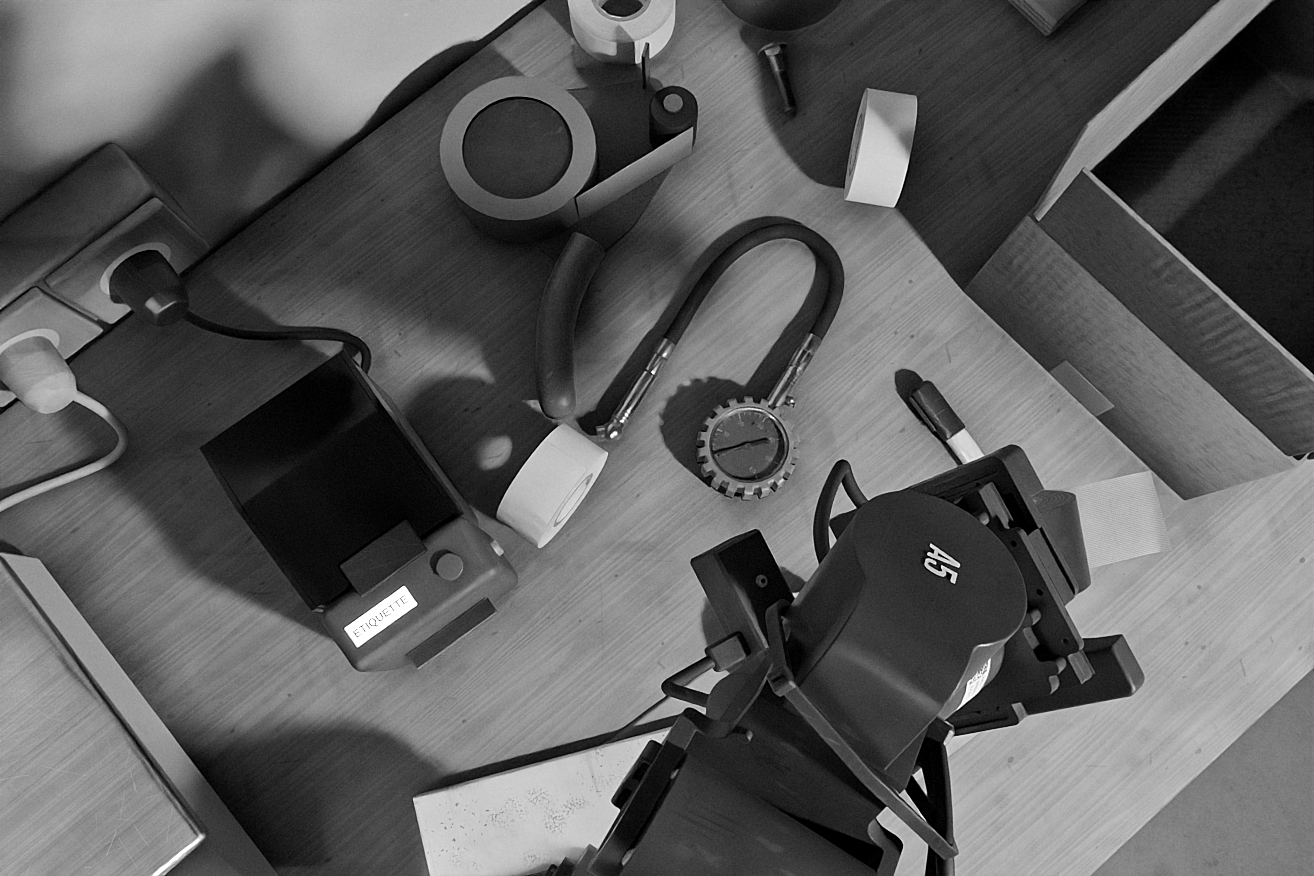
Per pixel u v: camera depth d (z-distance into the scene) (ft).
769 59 3.048
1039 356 2.896
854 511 1.694
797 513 2.866
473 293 2.978
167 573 2.852
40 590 2.679
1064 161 2.230
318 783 2.756
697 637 2.812
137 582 2.849
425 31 2.928
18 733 2.449
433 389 2.932
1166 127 3.028
